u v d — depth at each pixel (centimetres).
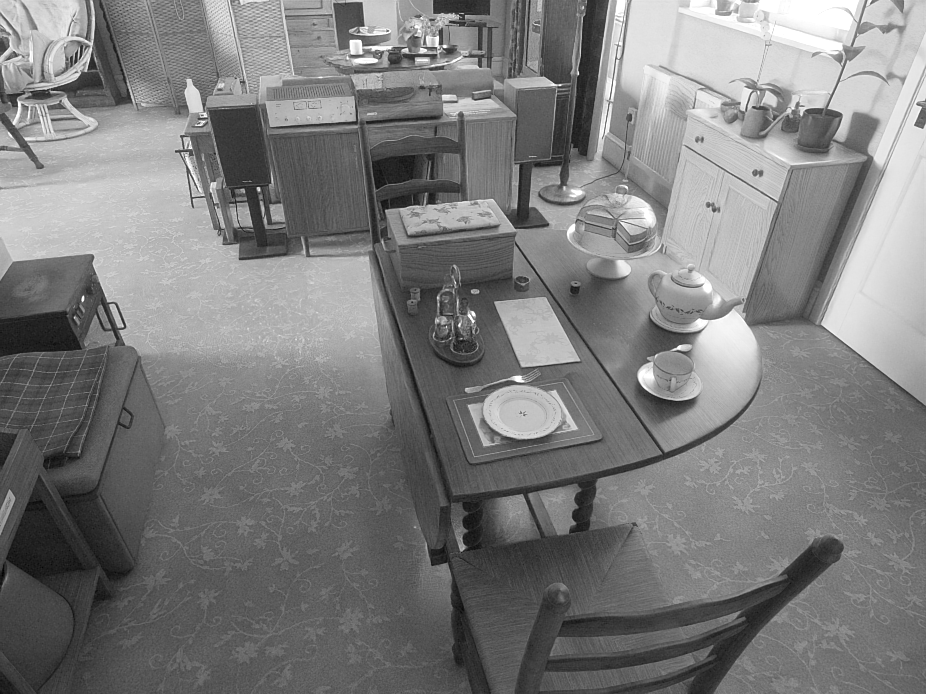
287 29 542.9
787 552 194.8
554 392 140.5
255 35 521.7
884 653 169.6
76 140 502.1
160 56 532.4
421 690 160.9
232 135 308.6
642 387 142.9
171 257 346.8
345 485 215.5
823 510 208.0
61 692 146.4
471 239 171.4
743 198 278.7
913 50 232.8
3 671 124.6
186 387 257.2
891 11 239.0
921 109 232.7
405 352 172.6
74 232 370.7
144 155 476.2
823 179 256.5
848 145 265.7
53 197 411.4
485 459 124.0
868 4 247.8
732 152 280.2
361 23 615.1
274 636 172.3
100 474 168.0
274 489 214.0
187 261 343.3
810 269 284.5
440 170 333.0
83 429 172.0
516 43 586.4
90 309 225.5
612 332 160.5
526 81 342.8
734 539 198.5
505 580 135.4
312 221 331.6
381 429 237.8
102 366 193.6
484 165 337.7
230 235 357.6
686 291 154.6
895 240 251.5
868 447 231.5
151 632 173.2
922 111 232.4
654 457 125.6
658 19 386.2
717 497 212.1
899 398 253.8
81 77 586.2
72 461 165.2
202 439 233.2
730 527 202.2
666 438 129.7
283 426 238.9
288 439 233.3
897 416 245.1
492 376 145.8
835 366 270.5
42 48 467.2
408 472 174.9
